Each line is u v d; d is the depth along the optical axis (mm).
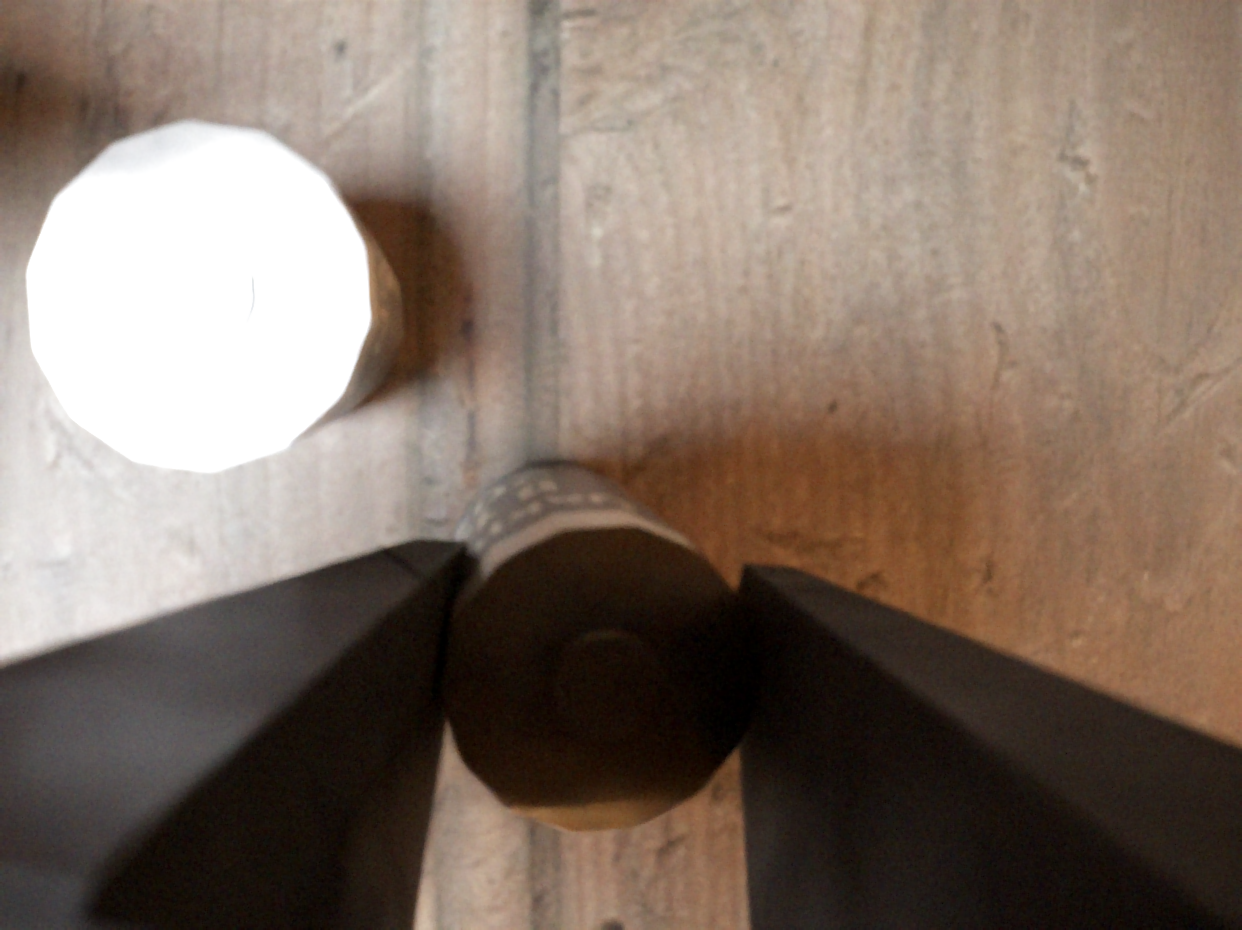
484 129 151
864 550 169
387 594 77
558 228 155
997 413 170
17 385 144
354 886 63
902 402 167
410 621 80
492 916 165
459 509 157
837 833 71
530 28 151
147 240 90
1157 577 179
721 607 103
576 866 166
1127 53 168
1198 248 174
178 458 93
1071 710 55
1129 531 177
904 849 57
